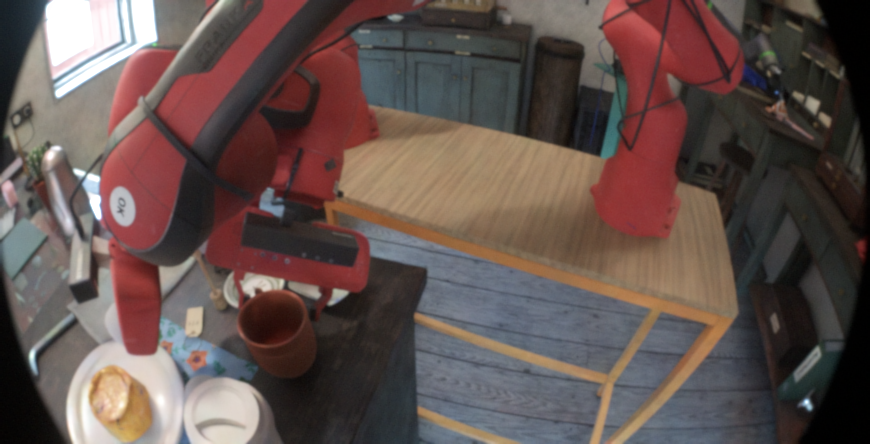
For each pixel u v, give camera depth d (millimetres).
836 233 728
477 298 1715
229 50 178
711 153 2449
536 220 674
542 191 744
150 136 178
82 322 437
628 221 638
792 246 1421
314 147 429
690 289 534
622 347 1472
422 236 694
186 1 2187
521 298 1713
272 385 430
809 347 931
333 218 1350
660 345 1457
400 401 647
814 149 1033
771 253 1643
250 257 420
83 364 364
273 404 409
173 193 188
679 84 2269
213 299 502
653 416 1189
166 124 179
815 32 1028
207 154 191
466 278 1810
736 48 394
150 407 358
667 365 1370
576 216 684
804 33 1073
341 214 2167
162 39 2098
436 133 924
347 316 527
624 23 509
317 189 433
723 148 1601
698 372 1313
